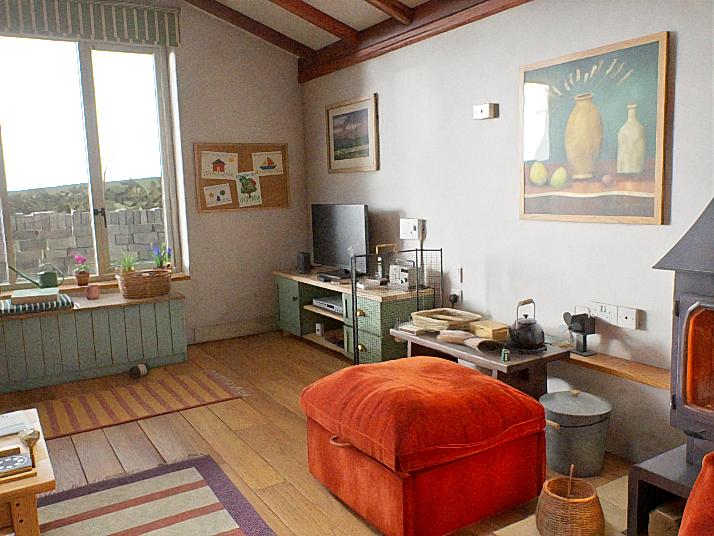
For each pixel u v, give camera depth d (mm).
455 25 3291
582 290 2779
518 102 2993
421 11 3516
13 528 1513
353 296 3053
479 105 3170
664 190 2395
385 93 3936
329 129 4567
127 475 2499
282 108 4848
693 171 2296
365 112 4130
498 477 2034
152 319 4005
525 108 2933
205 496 2302
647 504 1983
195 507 2225
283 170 4886
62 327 3730
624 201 2532
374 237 4213
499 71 3079
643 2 2400
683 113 2308
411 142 3752
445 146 3486
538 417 2085
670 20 2316
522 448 2084
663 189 2391
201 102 4514
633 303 2566
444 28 3358
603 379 2556
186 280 4579
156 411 3219
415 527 1869
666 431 2336
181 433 2928
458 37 3309
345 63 4256
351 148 4327
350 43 4113
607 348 2695
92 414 3208
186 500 2278
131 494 2338
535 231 2982
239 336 4823
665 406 2329
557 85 2761
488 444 1978
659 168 2385
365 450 1963
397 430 1861
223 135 4623
